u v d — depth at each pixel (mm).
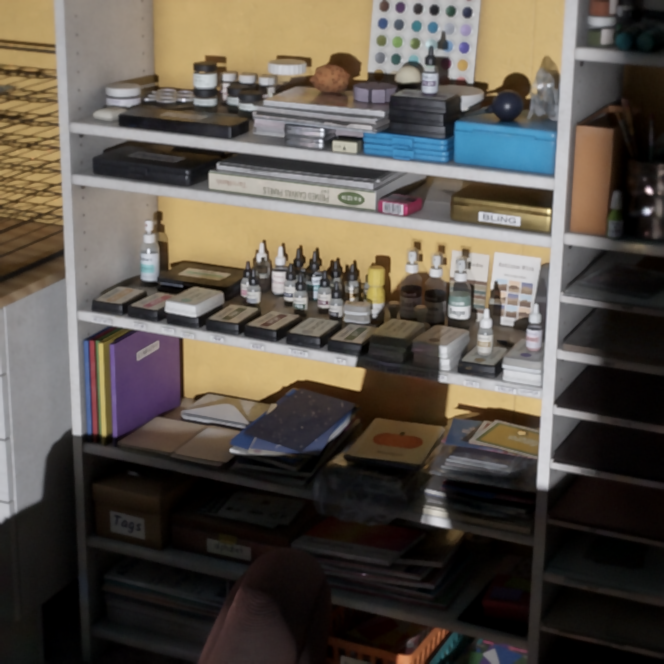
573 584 2652
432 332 2748
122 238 3066
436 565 2864
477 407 3005
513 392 2636
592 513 2666
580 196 2510
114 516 3084
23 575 3031
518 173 2534
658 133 2713
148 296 2978
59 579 3149
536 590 2727
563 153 2483
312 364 3127
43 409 3009
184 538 3052
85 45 2857
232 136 2740
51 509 3085
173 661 3204
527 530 2704
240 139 2736
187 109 2964
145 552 3061
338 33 2902
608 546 2764
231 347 3193
